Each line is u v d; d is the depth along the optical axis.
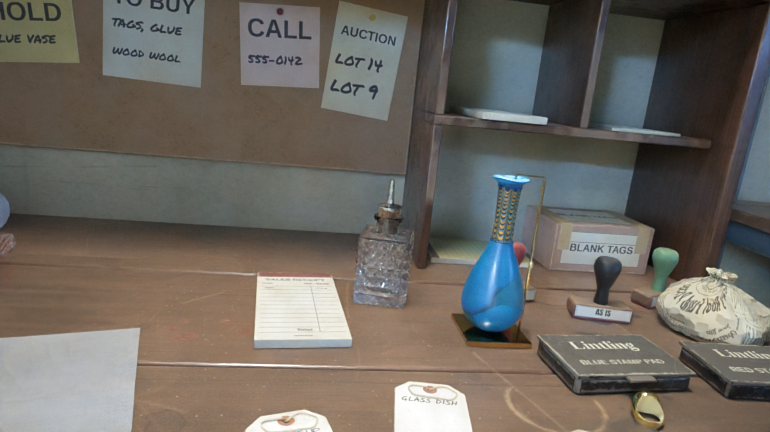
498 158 0.840
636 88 0.840
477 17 0.782
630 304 0.647
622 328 0.573
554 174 0.859
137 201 0.787
